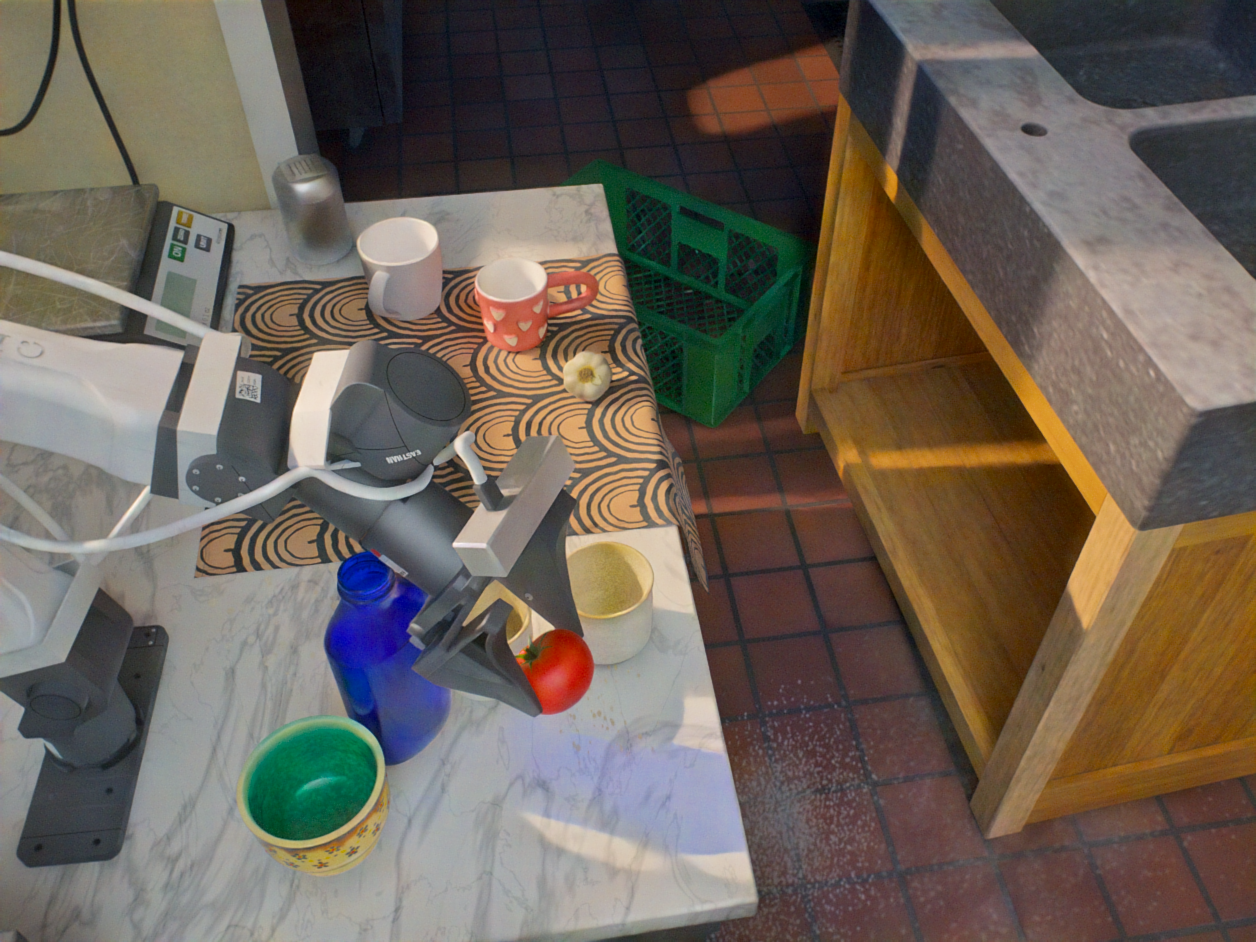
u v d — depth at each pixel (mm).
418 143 3200
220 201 1497
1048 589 2012
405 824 841
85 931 785
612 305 1256
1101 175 1395
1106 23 1894
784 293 2439
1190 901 1744
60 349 608
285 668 932
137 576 995
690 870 820
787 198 3036
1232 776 1871
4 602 722
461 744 887
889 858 1784
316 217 1259
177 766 871
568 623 761
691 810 851
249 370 649
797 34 3680
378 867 818
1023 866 1778
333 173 1254
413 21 3708
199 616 967
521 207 1388
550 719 903
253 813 782
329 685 922
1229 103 1519
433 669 691
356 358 619
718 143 3221
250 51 1354
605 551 933
